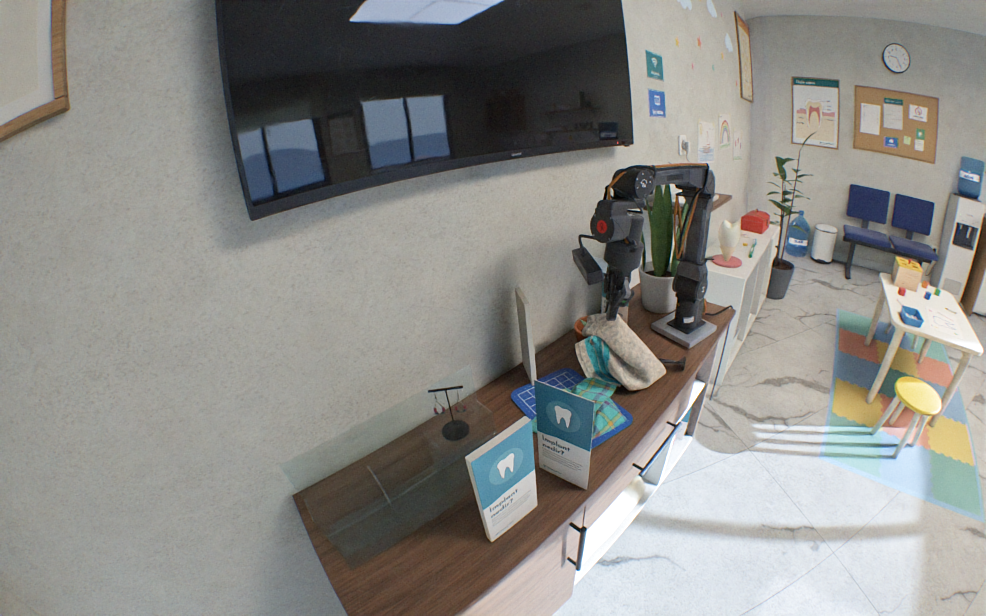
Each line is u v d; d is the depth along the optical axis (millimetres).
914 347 1382
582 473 530
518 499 481
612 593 853
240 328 467
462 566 436
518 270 840
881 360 1424
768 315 2150
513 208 781
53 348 259
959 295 1568
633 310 1078
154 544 379
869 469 903
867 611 453
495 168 720
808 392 1424
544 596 620
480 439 681
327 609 683
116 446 338
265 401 515
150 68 283
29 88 159
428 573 427
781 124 2851
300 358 545
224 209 415
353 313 595
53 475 248
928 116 1547
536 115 675
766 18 2447
